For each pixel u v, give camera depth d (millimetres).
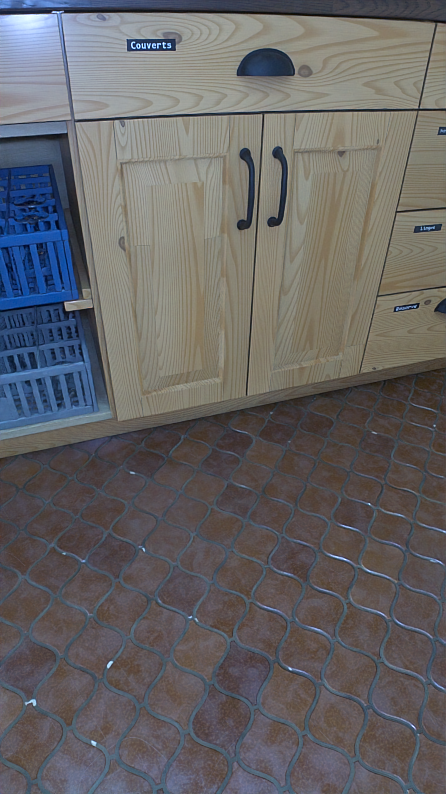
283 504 1082
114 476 1140
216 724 743
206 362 1124
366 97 868
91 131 766
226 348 1114
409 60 849
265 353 1159
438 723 744
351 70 831
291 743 723
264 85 804
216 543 1003
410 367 1449
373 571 955
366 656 827
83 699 766
